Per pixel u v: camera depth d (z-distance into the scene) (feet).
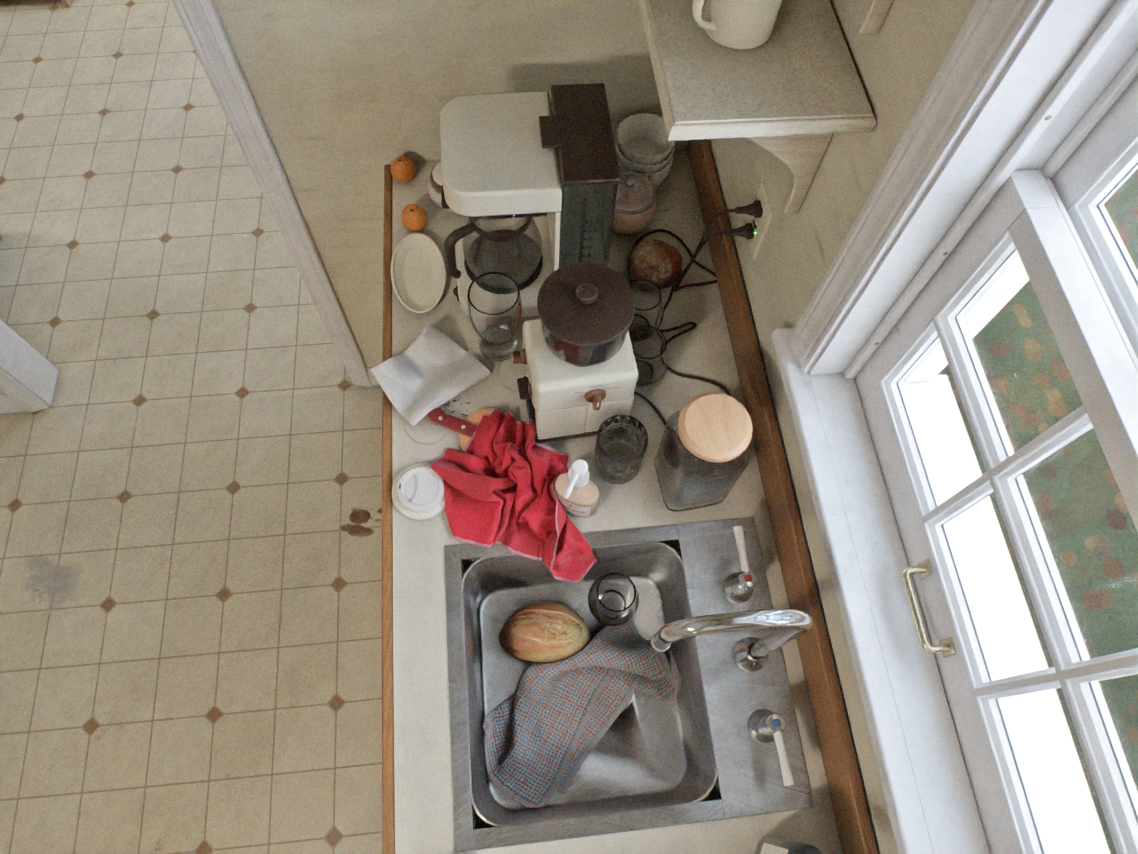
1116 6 1.821
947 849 2.708
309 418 7.434
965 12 2.154
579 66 4.485
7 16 9.748
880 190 2.633
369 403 7.532
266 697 6.312
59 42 9.568
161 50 9.567
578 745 4.029
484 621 4.299
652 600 4.391
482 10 4.086
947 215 2.546
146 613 6.562
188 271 8.120
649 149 4.849
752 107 2.679
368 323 6.692
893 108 2.596
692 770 3.883
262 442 7.303
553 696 4.104
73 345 7.673
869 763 3.187
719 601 3.840
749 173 4.143
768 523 4.039
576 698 4.118
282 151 4.821
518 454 3.924
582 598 4.379
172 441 7.267
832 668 3.441
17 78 9.266
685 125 2.642
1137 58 1.969
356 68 4.328
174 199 8.535
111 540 6.825
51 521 6.875
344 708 6.303
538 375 3.607
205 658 6.424
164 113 9.098
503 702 4.081
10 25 9.675
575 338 3.261
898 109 2.564
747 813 3.424
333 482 7.159
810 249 3.405
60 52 9.489
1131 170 2.179
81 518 6.900
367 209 5.390
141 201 8.505
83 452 7.178
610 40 4.344
